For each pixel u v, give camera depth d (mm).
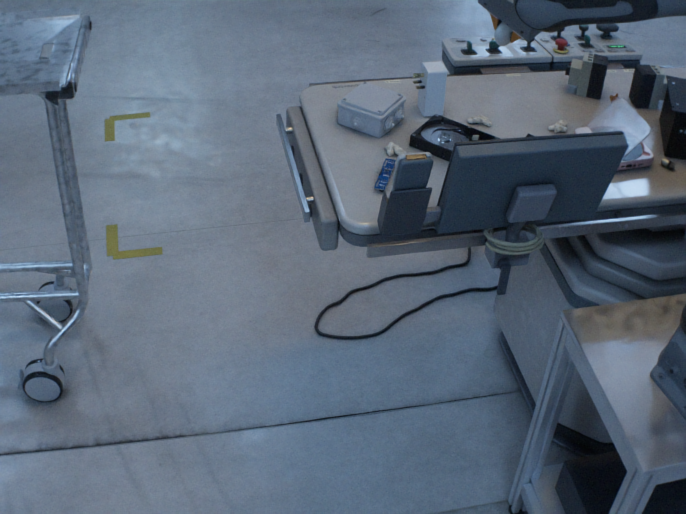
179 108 3428
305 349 2530
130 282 2702
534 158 1463
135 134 3289
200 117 3385
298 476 2210
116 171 3116
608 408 1577
